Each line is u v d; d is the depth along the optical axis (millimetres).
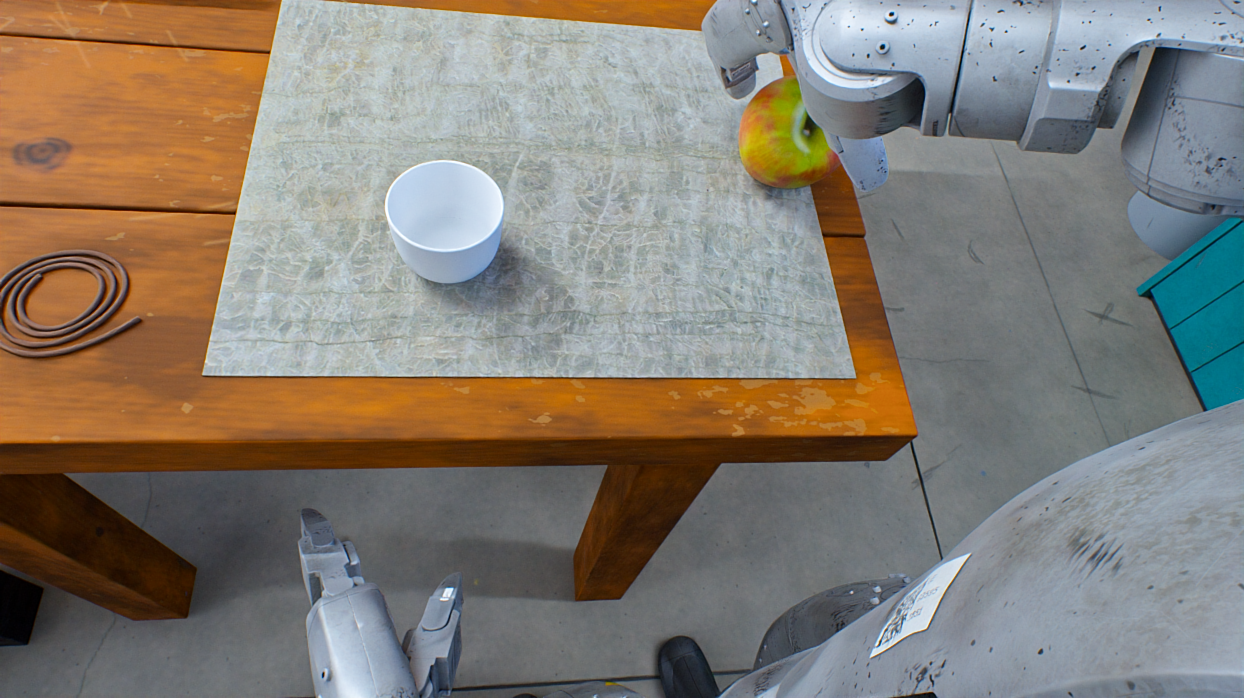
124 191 454
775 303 484
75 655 1016
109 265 430
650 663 1119
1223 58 257
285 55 523
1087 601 114
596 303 464
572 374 439
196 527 1116
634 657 1120
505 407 424
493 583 1140
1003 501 1334
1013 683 119
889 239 1588
